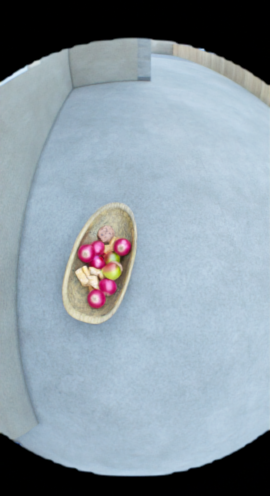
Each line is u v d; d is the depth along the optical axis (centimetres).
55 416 70.1
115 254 92.3
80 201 113.1
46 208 112.2
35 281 96.8
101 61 147.9
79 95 178.6
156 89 181.8
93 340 87.2
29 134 103.4
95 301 80.2
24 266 99.6
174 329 88.8
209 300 93.2
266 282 95.8
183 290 95.2
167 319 90.6
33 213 111.3
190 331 88.2
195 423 68.8
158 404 75.1
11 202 92.7
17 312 90.7
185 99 171.3
